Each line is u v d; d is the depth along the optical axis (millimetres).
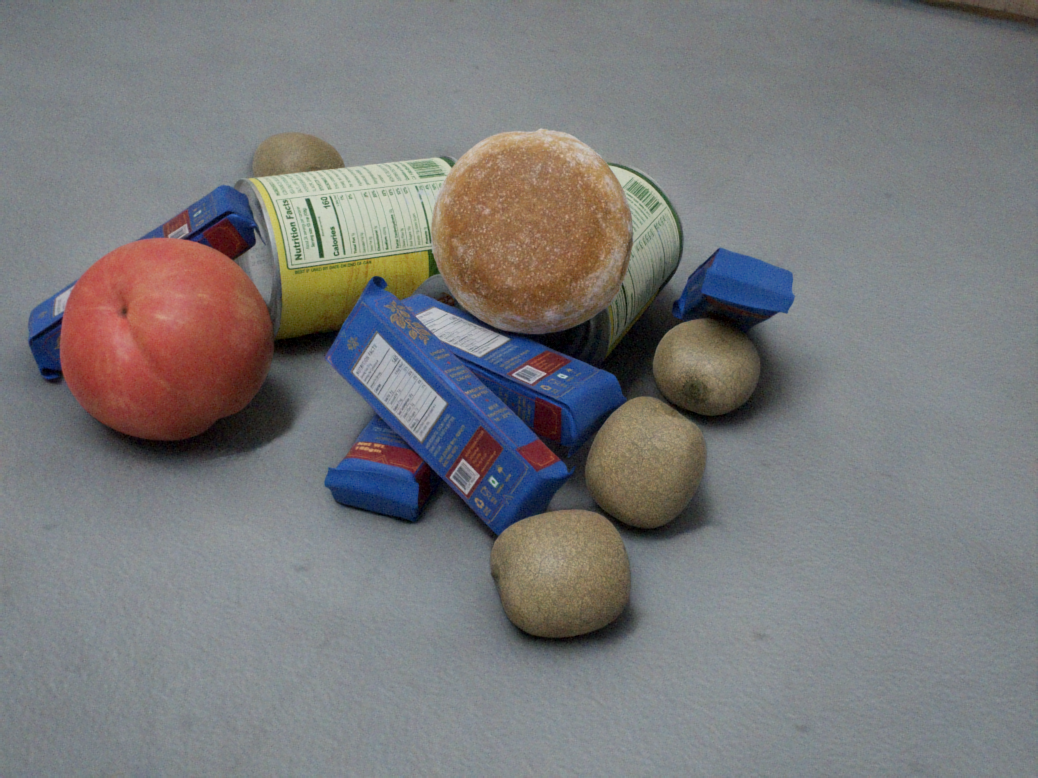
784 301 635
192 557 563
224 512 588
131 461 611
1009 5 1225
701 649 543
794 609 566
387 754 486
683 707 516
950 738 514
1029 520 629
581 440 596
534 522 537
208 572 556
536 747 494
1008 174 953
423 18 1117
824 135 984
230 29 1061
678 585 573
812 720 516
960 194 919
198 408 594
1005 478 655
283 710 499
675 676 529
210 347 581
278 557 567
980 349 753
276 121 926
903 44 1161
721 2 1214
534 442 575
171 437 605
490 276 607
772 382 708
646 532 600
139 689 502
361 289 679
